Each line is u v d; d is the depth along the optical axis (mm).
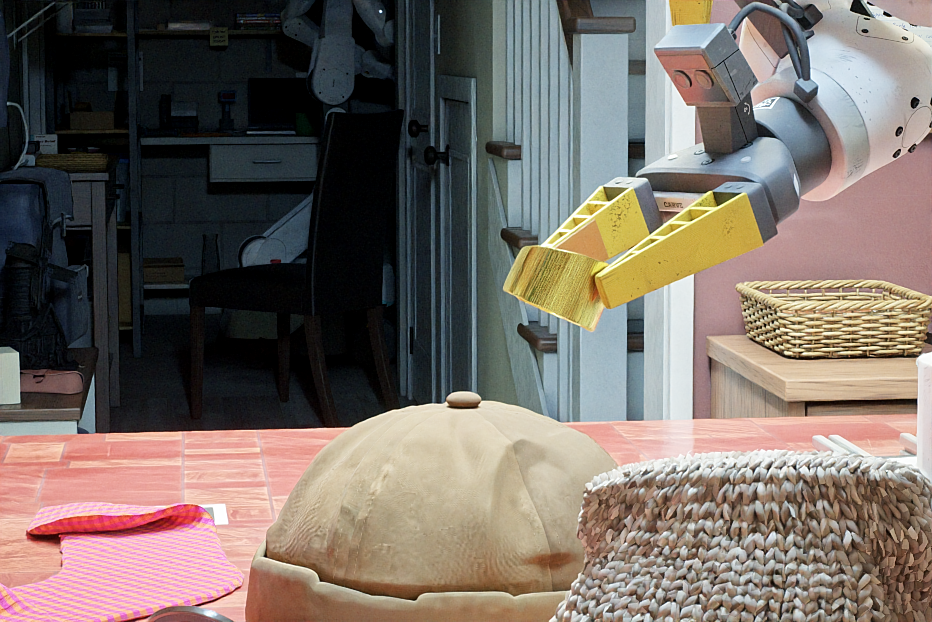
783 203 1216
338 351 8143
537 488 1050
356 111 9894
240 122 9836
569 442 1083
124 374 8084
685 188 1261
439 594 1010
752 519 792
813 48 1305
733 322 2857
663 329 2847
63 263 5069
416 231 7271
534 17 4908
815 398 2466
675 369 2836
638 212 1271
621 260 1180
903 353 2634
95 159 6354
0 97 4947
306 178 9340
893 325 2613
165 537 1358
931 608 795
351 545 1030
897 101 1283
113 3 9709
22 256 4675
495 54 5399
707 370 2860
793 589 775
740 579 783
